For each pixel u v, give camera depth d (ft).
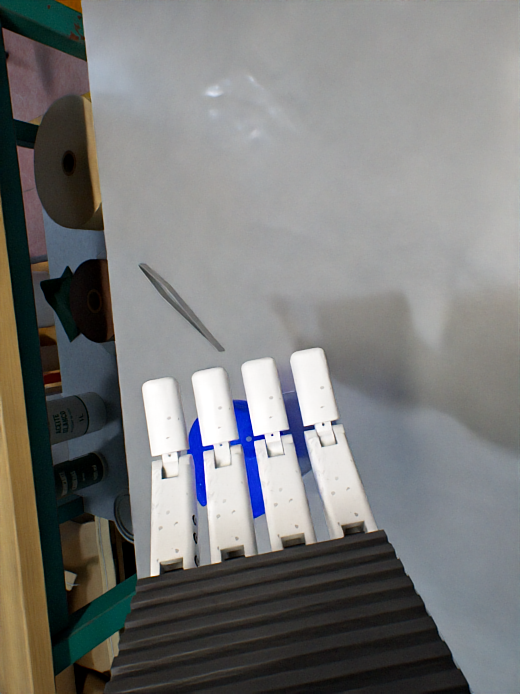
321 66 1.137
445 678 0.310
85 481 3.300
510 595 1.026
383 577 0.415
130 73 1.494
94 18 1.557
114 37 1.516
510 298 0.963
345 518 0.537
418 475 1.110
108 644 5.060
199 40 1.330
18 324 1.986
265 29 1.210
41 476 2.059
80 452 3.615
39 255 6.526
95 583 5.005
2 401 1.818
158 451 0.620
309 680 0.326
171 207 1.458
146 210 1.520
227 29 1.274
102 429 3.431
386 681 0.321
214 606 0.415
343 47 1.102
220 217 1.356
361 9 1.070
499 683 1.060
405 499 1.135
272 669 0.347
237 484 0.584
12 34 6.303
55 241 3.503
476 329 1.005
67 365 3.589
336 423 1.214
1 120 1.943
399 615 0.372
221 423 0.624
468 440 1.039
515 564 1.014
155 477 0.606
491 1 0.929
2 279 1.822
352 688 0.320
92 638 2.195
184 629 0.394
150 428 0.629
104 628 2.245
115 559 5.162
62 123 2.722
